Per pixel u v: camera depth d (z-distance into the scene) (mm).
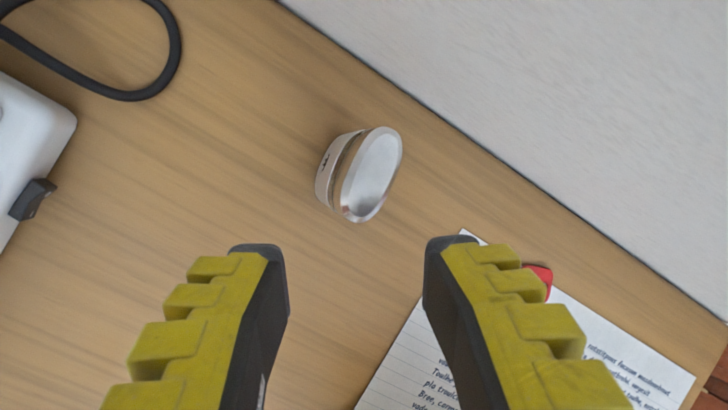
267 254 98
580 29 102
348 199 138
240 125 195
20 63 172
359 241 215
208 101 190
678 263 229
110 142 183
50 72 174
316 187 197
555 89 134
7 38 142
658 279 263
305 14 196
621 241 252
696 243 188
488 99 170
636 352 265
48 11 172
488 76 152
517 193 232
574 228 244
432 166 219
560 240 243
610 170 168
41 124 151
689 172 135
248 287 87
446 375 235
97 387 194
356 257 215
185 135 190
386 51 183
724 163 120
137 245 191
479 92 169
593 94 125
